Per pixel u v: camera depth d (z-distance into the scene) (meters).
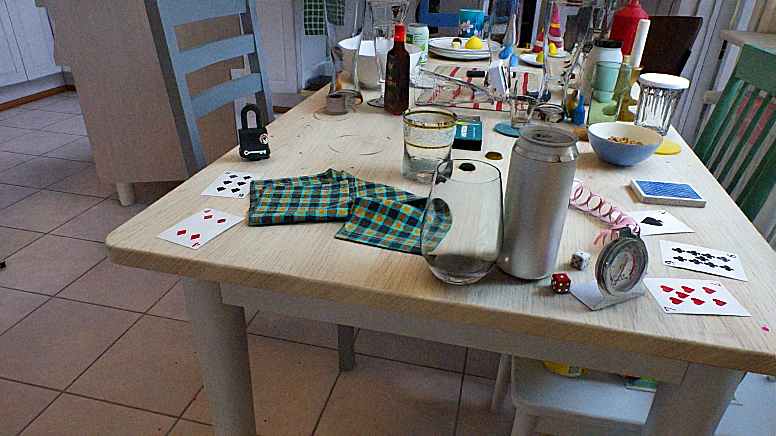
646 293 0.557
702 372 0.578
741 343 0.490
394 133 0.994
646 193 0.762
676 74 2.225
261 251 0.603
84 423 1.273
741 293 0.563
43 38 3.570
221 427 0.823
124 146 2.150
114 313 1.643
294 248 0.612
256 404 1.344
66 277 1.804
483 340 0.625
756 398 0.813
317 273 0.568
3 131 3.069
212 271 0.584
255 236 0.633
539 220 0.528
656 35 2.055
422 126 0.743
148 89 2.067
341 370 1.463
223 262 0.580
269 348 1.529
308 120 1.046
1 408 1.303
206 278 0.591
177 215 0.673
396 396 1.384
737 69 1.266
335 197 0.726
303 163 0.845
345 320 0.659
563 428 0.817
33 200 2.306
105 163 2.167
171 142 2.183
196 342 0.741
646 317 0.520
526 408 0.789
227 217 0.671
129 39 1.970
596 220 0.704
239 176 0.787
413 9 3.640
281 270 0.570
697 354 0.495
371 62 1.210
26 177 2.515
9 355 1.465
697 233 0.681
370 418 1.317
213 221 0.660
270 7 3.215
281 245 0.617
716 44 2.811
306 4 3.050
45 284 1.764
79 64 1.974
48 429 1.254
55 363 1.445
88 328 1.577
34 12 3.477
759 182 1.027
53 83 3.780
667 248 0.642
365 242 0.626
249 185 0.759
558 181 0.508
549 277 0.577
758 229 0.978
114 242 0.609
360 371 1.460
